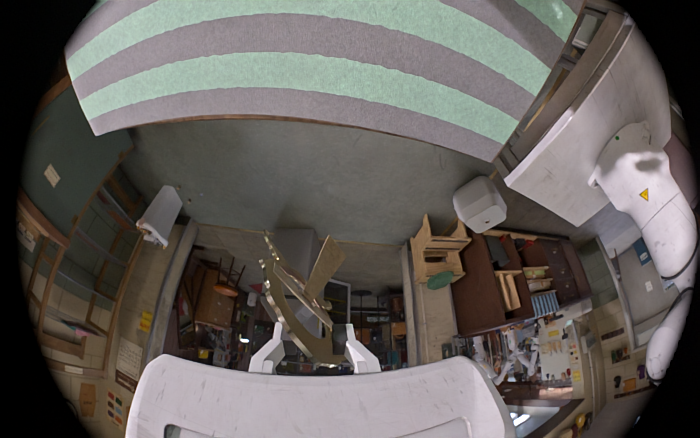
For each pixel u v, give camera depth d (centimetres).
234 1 8.7
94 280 73.8
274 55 13.6
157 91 13.4
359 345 11.8
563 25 7.3
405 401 7.6
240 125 92.3
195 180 122.2
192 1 7.3
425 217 156.6
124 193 106.7
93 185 51.1
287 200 144.3
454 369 9.4
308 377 8.6
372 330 435.9
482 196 109.9
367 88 16.9
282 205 148.9
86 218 68.1
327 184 132.0
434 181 128.4
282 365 350.6
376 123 20.1
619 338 114.8
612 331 131.9
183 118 17.4
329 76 15.8
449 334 146.2
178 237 146.3
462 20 10.5
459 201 123.4
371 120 19.8
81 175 41.4
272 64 14.3
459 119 18.9
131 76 10.5
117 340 77.5
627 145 12.4
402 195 140.3
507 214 156.2
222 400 6.0
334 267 23.2
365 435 5.9
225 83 15.0
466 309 156.2
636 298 221.3
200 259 243.7
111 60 7.5
